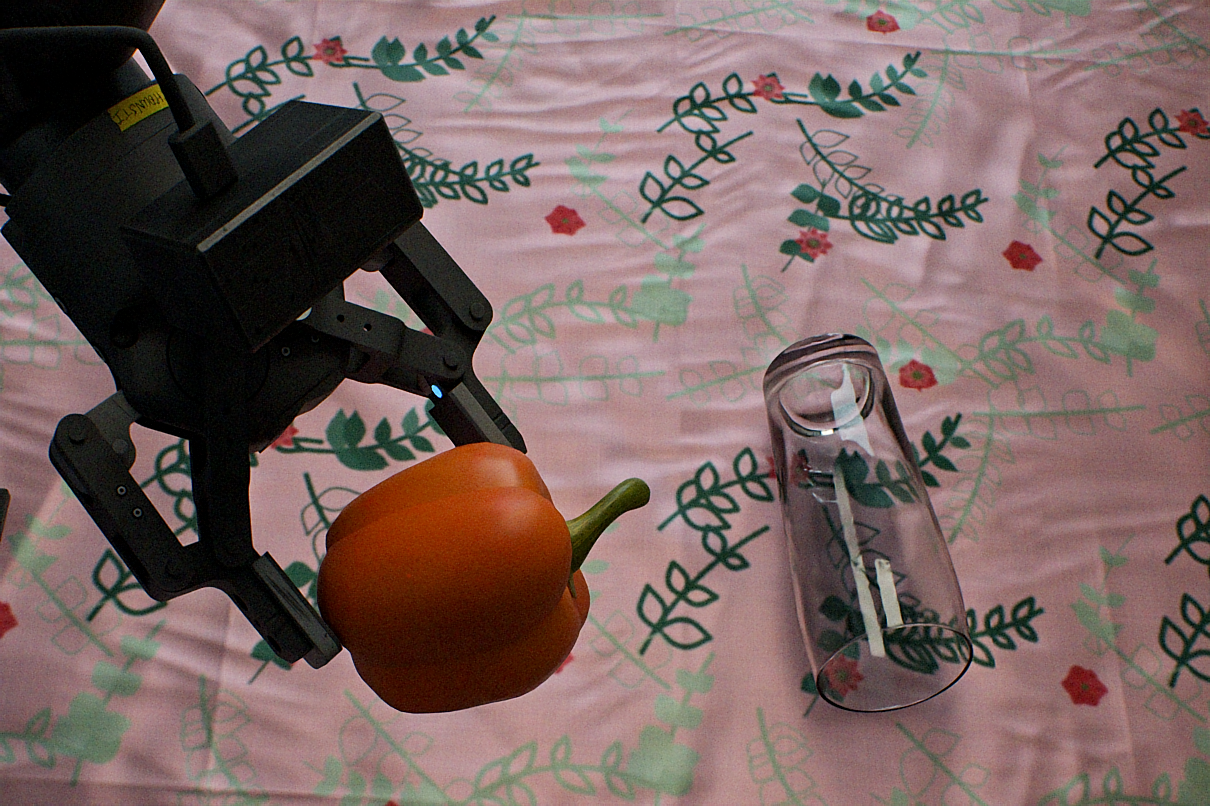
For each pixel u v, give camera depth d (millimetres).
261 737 796
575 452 894
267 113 997
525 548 504
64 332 904
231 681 810
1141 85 1075
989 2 1102
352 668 819
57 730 789
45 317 908
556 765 802
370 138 458
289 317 454
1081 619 869
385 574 514
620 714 819
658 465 895
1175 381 954
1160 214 1019
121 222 502
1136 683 853
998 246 994
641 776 803
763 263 972
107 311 512
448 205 973
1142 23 1105
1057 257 994
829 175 1011
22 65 501
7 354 894
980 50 1078
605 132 1013
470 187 982
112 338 520
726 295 957
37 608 820
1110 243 1003
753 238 981
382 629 519
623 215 981
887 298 967
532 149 1001
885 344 950
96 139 500
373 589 516
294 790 785
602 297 949
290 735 798
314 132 463
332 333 539
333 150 452
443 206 973
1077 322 970
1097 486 913
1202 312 982
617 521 875
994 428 926
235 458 520
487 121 1009
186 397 523
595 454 895
